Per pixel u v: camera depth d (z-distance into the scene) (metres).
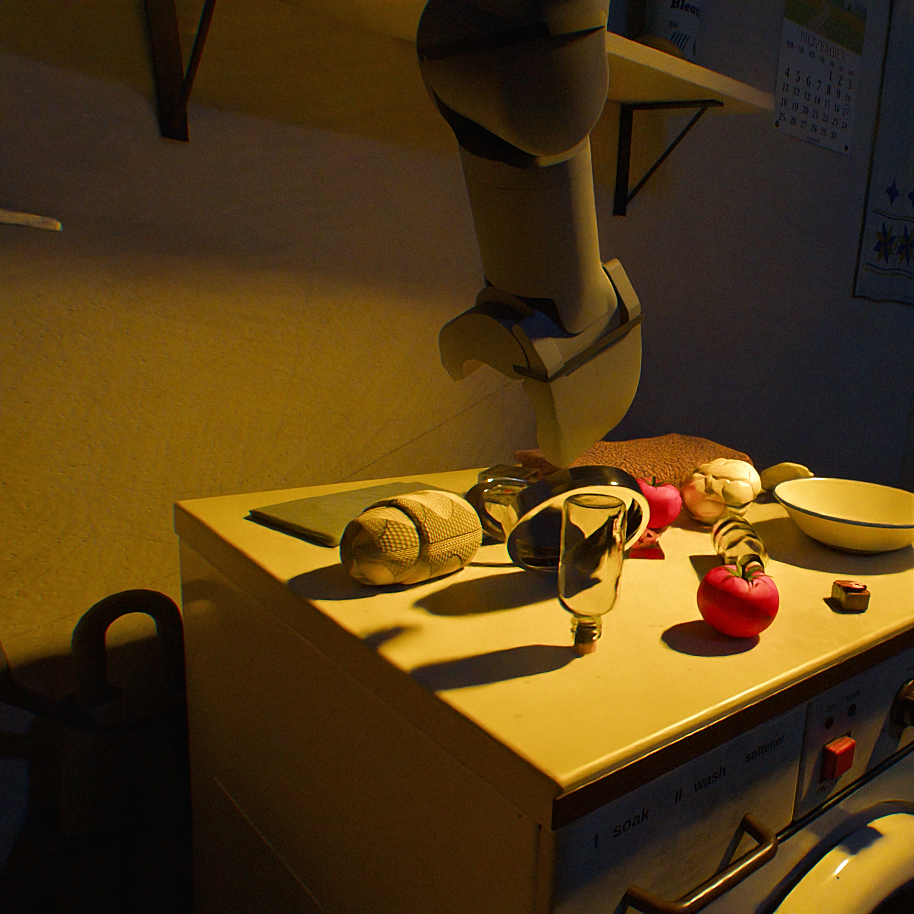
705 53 1.203
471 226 0.993
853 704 0.637
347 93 0.854
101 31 0.709
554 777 0.413
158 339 0.779
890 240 1.656
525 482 0.761
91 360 0.745
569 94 0.389
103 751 0.768
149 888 0.890
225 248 0.803
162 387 0.790
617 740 0.449
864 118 1.522
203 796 0.782
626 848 0.470
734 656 0.564
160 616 0.791
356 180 0.881
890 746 0.708
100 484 0.771
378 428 0.964
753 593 0.572
